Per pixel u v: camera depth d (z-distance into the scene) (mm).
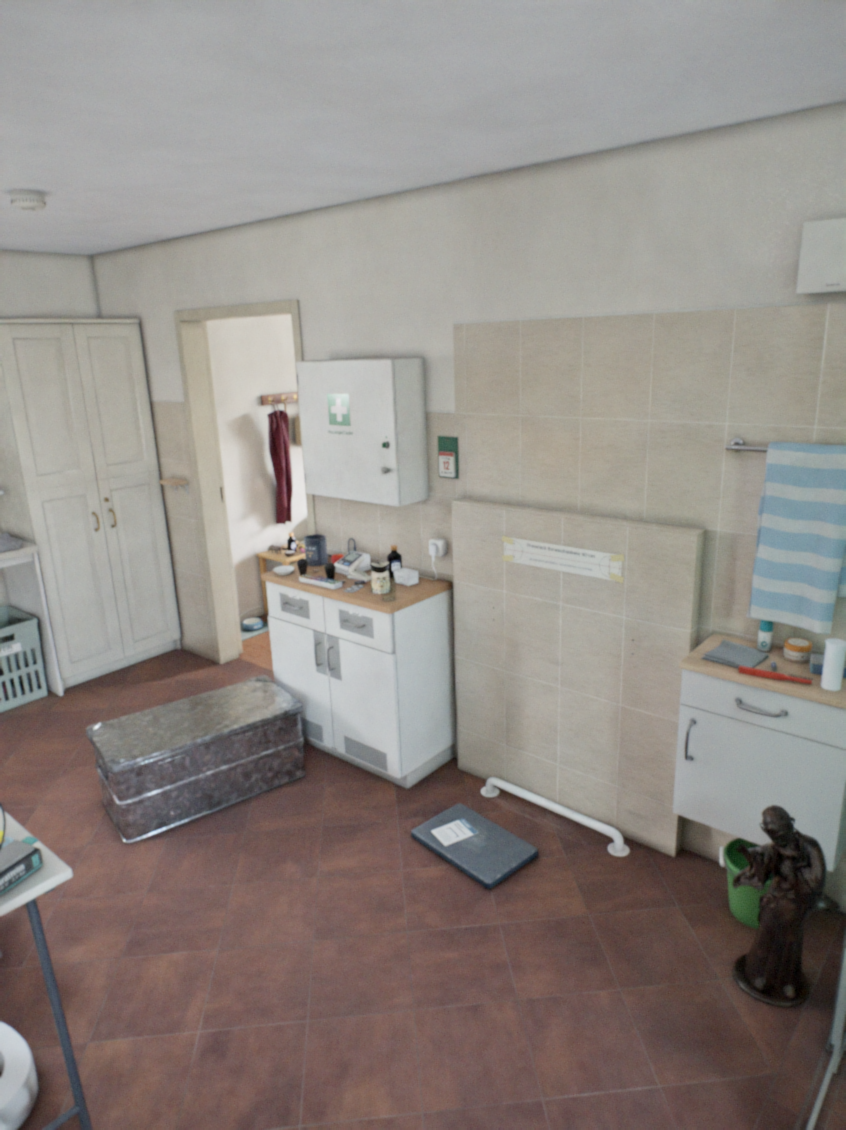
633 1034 2069
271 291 3540
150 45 1447
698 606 2538
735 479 2373
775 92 1865
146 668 4581
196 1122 1874
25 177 2474
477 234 2760
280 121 1961
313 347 3449
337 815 3080
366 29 1408
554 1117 1856
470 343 2892
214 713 3226
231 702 3322
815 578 2193
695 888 2605
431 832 2896
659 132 2196
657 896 2574
